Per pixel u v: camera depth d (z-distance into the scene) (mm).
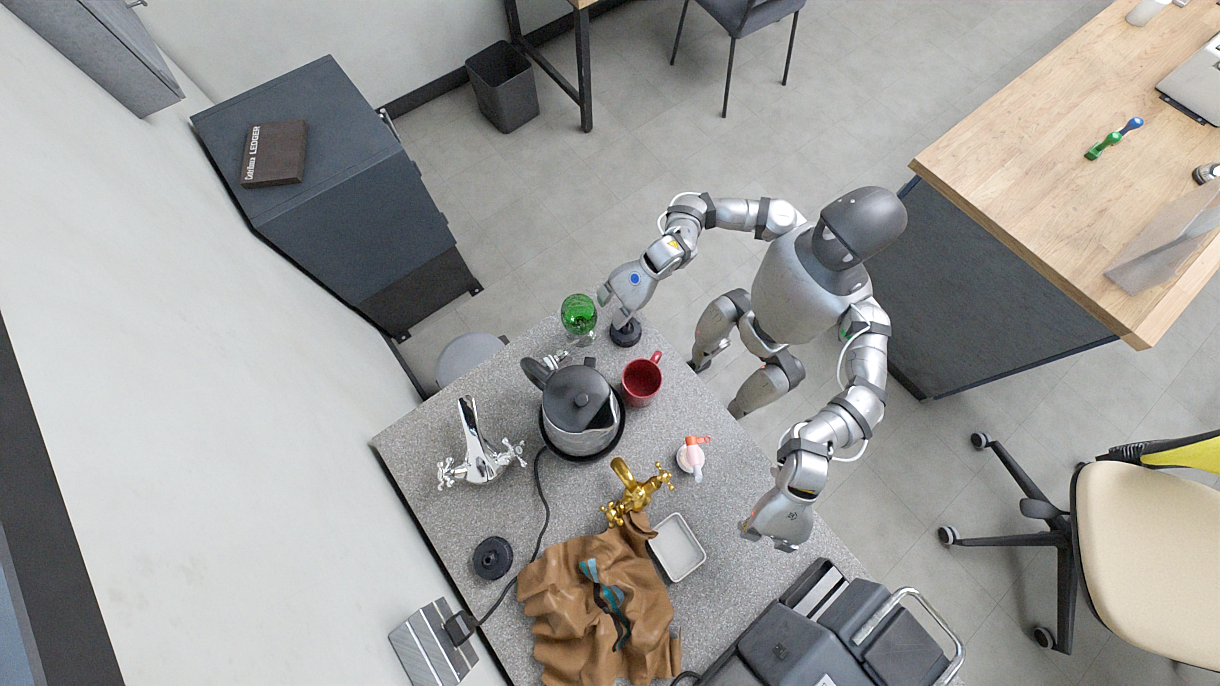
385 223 1496
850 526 1789
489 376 1055
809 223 982
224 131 1337
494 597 891
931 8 2959
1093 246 1243
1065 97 1451
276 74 1993
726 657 839
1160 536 1340
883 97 2653
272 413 732
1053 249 1236
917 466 1881
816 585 880
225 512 507
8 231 489
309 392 910
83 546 354
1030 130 1395
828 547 939
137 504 418
